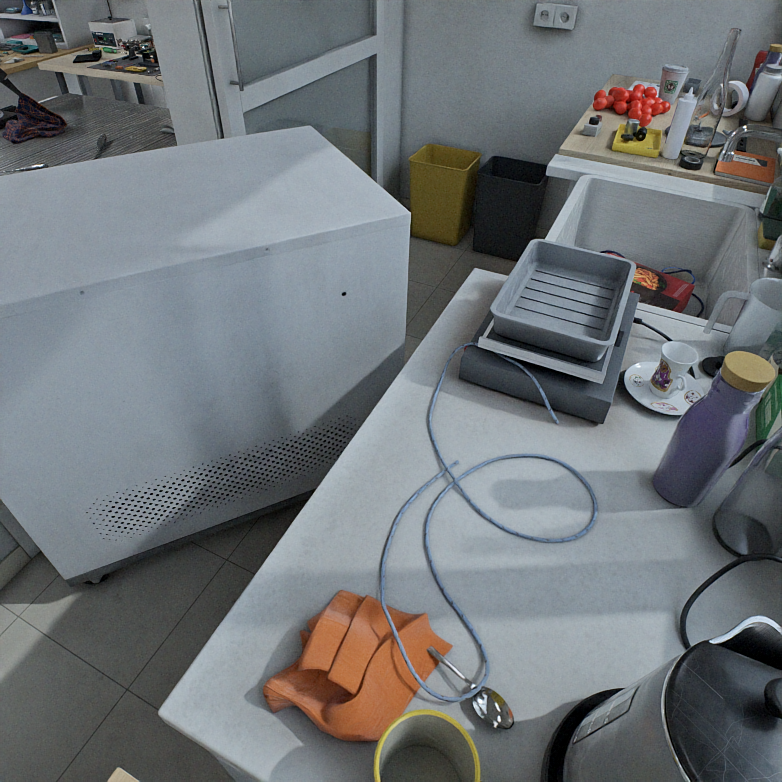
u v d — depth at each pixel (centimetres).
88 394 109.1
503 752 49.0
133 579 154.0
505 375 80.4
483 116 271.8
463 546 64.5
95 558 139.2
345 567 62.4
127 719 127.8
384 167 291.1
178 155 139.3
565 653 55.5
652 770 32.7
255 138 148.4
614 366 80.7
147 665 137.0
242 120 175.1
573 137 166.7
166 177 129.1
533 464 73.5
